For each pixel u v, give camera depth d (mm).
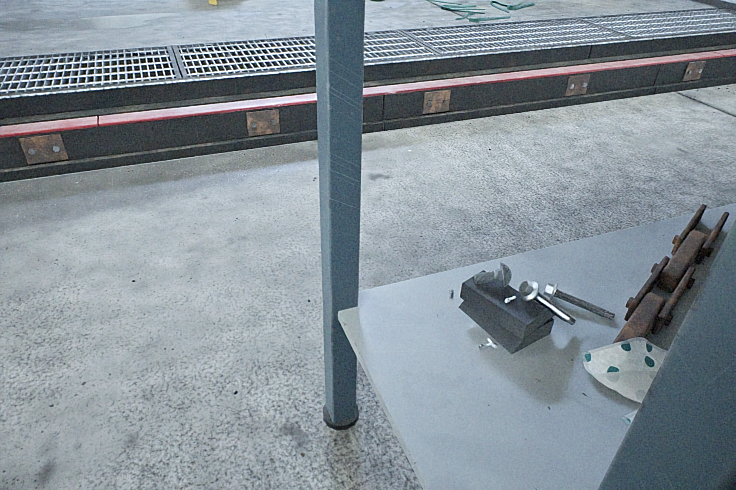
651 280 725
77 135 1475
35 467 778
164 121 1542
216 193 1439
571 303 719
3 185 1442
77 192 1423
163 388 901
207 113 1574
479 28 3079
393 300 726
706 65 2243
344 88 533
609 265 805
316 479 775
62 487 755
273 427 845
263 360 959
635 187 1535
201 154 1621
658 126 1918
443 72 2244
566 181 1553
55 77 2178
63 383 904
